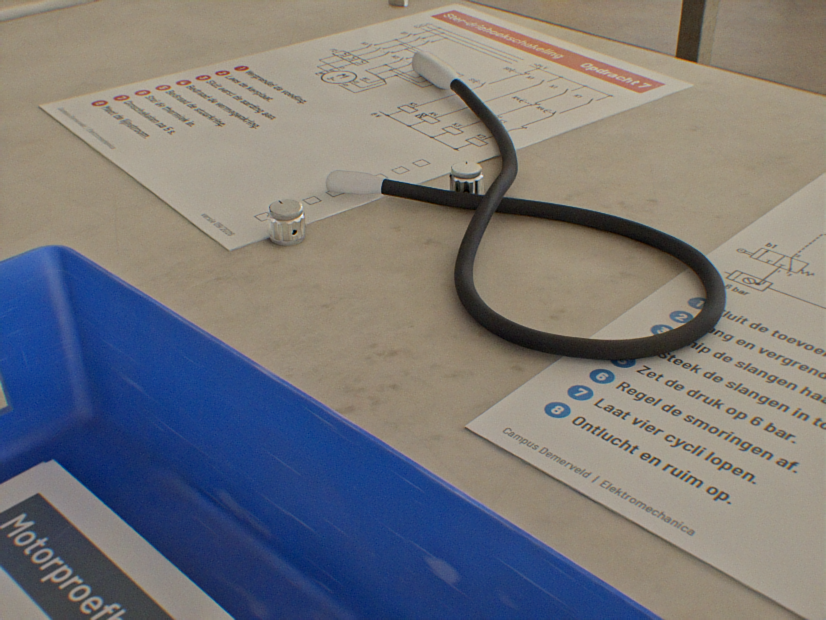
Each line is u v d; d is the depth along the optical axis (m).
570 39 0.672
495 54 0.649
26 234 0.463
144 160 0.525
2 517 0.303
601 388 0.360
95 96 0.598
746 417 0.346
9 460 0.329
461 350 0.382
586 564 0.294
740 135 0.539
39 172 0.516
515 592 0.220
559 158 0.521
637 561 0.294
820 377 0.364
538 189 0.493
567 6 3.235
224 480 0.298
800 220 0.460
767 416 0.346
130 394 0.322
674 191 0.488
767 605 0.281
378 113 0.573
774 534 0.302
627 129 0.549
